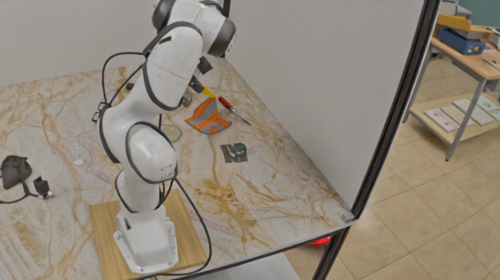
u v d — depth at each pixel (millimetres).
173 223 1109
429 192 2649
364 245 2190
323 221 1225
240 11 1842
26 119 1456
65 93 1653
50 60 1707
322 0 1233
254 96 1817
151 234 965
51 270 923
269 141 1544
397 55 975
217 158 1420
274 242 1133
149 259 957
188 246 1059
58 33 1648
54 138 1384
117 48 1844
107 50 1825
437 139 3267
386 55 1014
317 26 1289
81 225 1074
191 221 1138
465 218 2450
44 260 944
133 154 801
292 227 1190
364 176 1148
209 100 1561
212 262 1046
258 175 1372
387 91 1038
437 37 2955
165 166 808
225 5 1930
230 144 1491
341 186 1318
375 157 1092
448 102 3530
